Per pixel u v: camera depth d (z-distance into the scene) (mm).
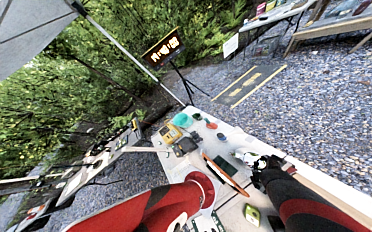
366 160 647
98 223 142
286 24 2121
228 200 414
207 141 630
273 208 339
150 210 254
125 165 1924
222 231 364
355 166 652
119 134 1401
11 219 3137
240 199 393
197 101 2026
